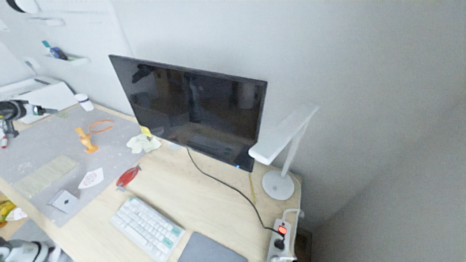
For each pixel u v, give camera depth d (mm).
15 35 1224
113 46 780
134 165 819
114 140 958
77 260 523
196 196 690
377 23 372
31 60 1323
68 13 773
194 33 583
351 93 484
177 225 602
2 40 1394
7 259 457
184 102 469
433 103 416
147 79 481
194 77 400
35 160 841
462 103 388
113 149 901
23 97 1071
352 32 400
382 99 459
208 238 566
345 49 426
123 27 711
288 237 538
